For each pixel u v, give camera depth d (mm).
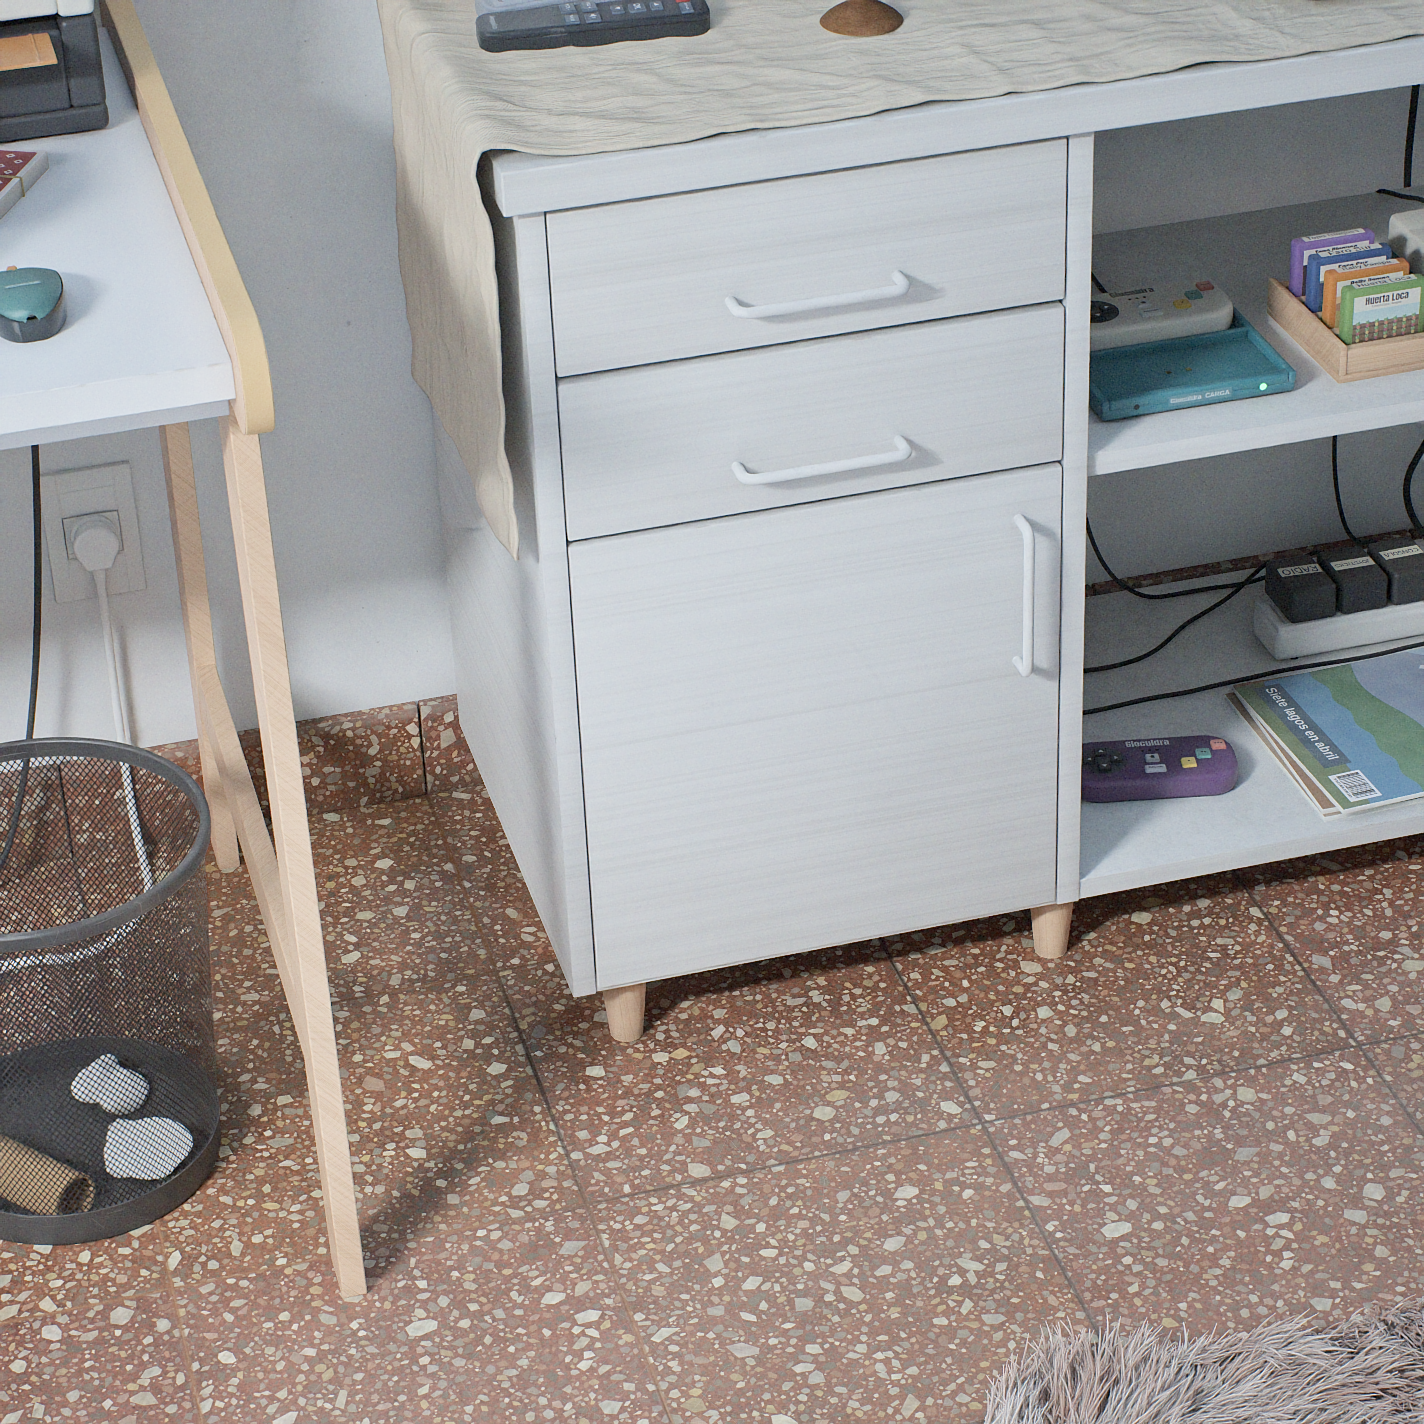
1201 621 3150
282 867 2436
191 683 2971
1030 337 2557
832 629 2636
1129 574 3217
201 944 2678
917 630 2657
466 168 2401
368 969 2904
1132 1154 2669
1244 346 2745
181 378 2167
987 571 2647
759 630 2620
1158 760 2921
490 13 2565
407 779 3107
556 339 2457
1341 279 2719
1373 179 3079
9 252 2318
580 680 2600
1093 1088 2738
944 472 2594
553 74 2504
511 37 2535
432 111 2506
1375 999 2820
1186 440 2647
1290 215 2975
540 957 2910
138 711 3016
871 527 2601
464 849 3047
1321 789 2896
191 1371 2505
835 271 2488
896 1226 2609
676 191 2413
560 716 2612
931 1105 2728
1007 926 2922
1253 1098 2720
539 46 2543
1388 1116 2696
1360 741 2947
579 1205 2643
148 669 2999
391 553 3005
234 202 2811
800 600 2616
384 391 2928
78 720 3005
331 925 2959
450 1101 2754
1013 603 2668
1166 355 2737
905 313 2520
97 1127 2570
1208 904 2938
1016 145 2478
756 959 2773
